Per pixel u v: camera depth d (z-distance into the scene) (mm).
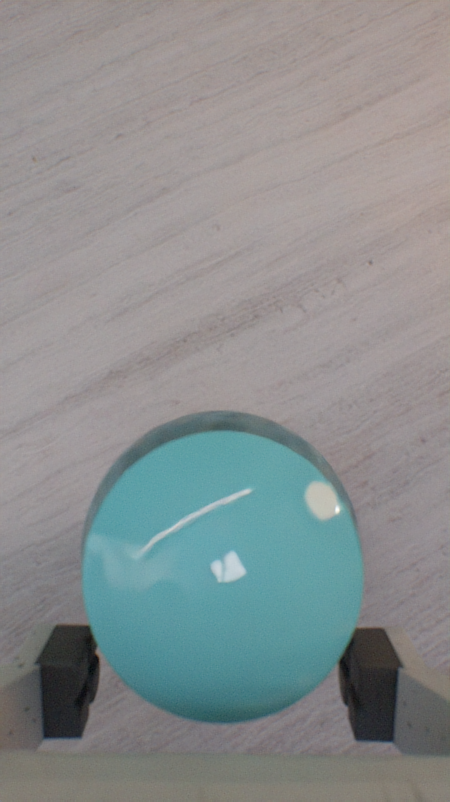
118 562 94
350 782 71
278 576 91
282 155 307
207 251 298
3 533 275
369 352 291
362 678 109
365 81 314
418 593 273
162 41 316
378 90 313
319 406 286
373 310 294
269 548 92
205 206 302
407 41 318
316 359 290
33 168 304
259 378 288
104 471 280
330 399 287
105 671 266
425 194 304
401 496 280
